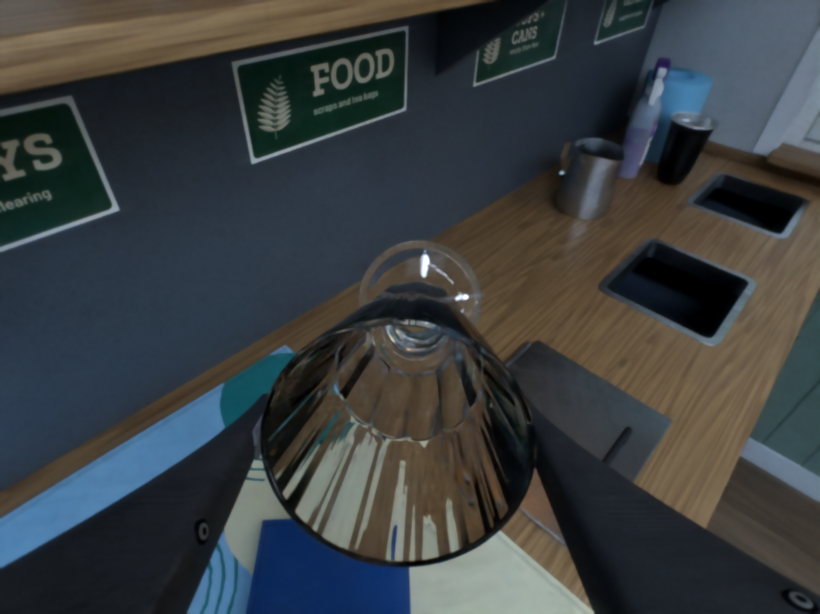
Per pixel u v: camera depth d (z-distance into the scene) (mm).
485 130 885
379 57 624
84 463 560
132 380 585
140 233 505
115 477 548
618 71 1190
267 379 660
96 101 420
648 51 1278
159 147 477
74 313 494
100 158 444
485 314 775
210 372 667
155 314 564
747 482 1576
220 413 616
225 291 623
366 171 708
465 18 638
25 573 84
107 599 79
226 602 459
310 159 622
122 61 247
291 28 305
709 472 579
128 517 98
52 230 443
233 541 500
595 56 1063
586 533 99
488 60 792
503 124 920
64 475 548
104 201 463
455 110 792
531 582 481
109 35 238
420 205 849
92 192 452
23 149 398
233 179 554
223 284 616
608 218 1010
